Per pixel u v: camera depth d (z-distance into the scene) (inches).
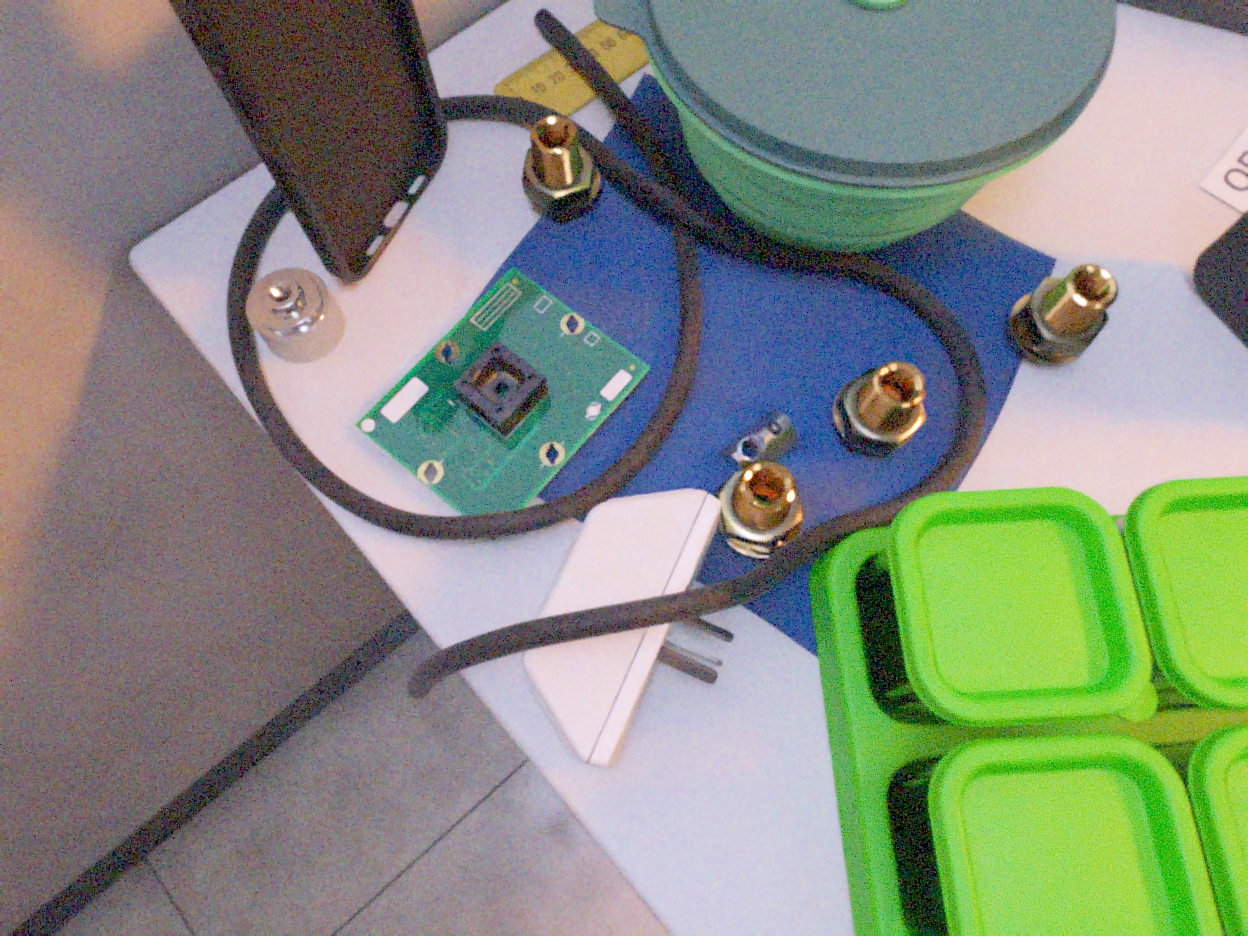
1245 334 13.99
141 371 17.34
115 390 17.24
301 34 11.35
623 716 10.62
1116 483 13.38
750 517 12.10
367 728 40.73
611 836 11.77
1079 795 9.23
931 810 9.13
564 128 13.87
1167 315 14.33
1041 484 13.38
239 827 39.35
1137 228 14.88
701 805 11.89
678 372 13.63
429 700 41.13
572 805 11.92
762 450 13.23
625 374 13.70
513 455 13.28
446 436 13.40
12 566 18.94
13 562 18.87
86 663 23.85
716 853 11.69
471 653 11.00
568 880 38.54
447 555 13.07
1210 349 14.12
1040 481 13.40
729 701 12.34
